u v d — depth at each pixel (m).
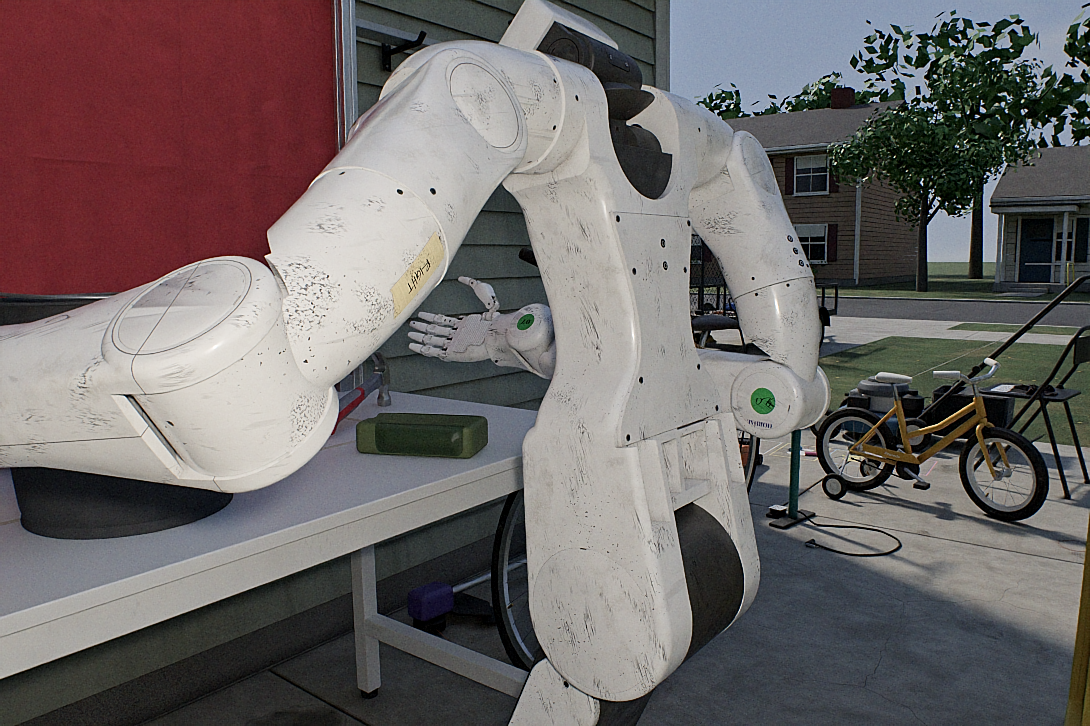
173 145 1.531
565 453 0.705
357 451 1.276
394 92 0.548
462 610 2.391
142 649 1.860
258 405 0.371
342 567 2.328
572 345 0.746
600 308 0.720
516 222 2.833
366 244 0.410
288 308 0.383
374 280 0.411
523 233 2.861
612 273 0.699
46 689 1.688
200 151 1.580
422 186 0.444
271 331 0.368
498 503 2.873
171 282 0.389
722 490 0.782
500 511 2.880
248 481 0.389
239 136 1.646
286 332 0.381
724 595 0.742
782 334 0.862
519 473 1.263
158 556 0.818
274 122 1.710
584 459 0.693
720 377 0.915
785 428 0.863
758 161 0.907
